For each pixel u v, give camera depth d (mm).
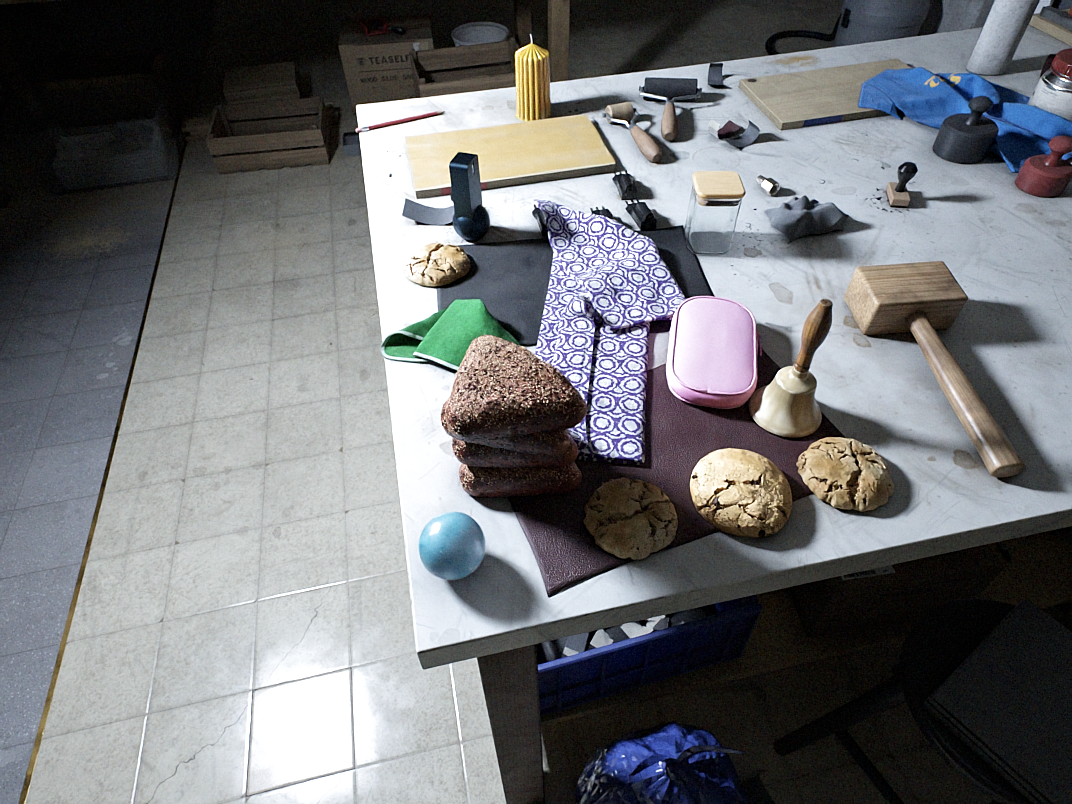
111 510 1765
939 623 1052
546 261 1030
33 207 2726
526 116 1323
